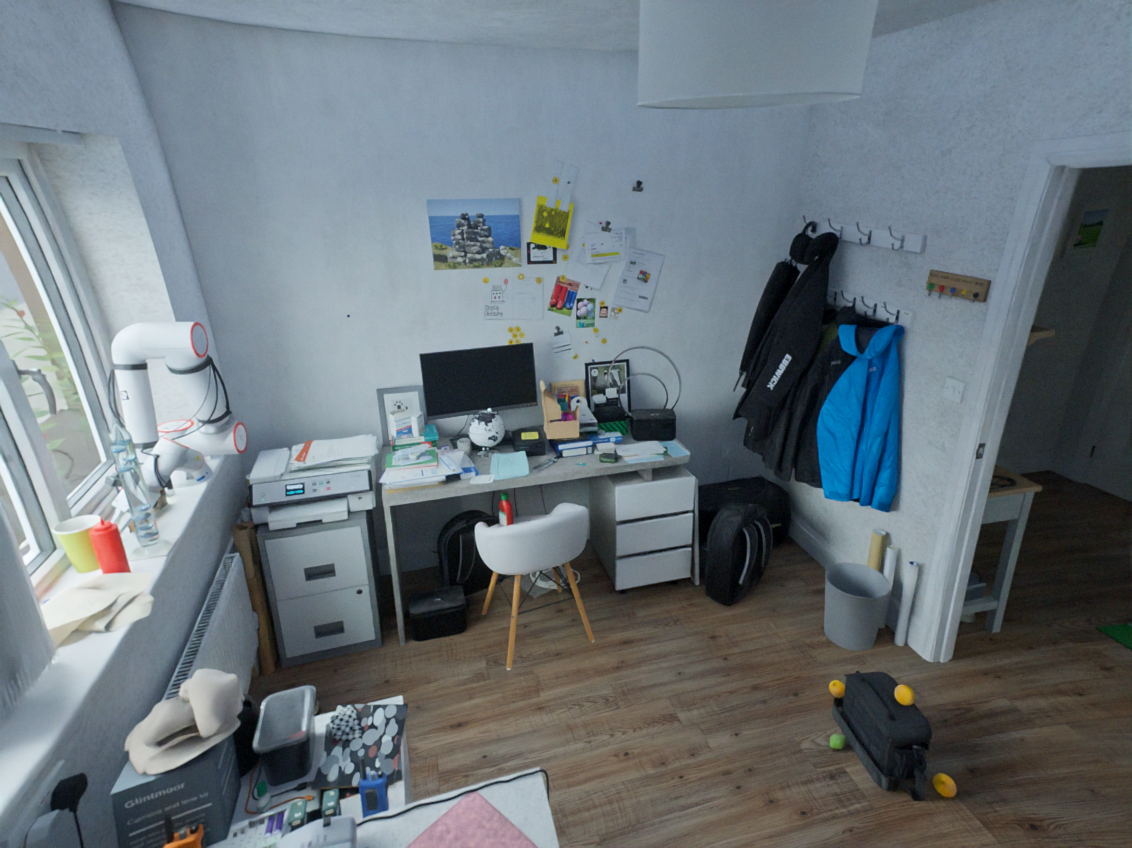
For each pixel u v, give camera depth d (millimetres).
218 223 2790
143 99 2575
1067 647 3083
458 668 2909
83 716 1646
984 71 2434
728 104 1541
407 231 2992
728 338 3647
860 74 1232
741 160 3315
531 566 2801
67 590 1869
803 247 3156
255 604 2784
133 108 2454
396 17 2293
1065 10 2208
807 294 3133
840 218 3184
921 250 2723
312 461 2821
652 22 1228
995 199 2414
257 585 2772
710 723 2631
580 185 3134
